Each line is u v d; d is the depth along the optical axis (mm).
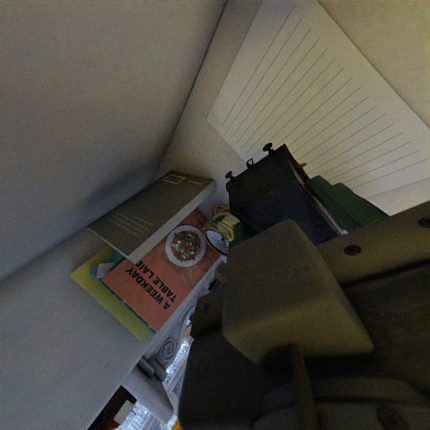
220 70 222
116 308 391
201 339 84
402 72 148
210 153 312
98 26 121
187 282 415
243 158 275
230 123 253
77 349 376
